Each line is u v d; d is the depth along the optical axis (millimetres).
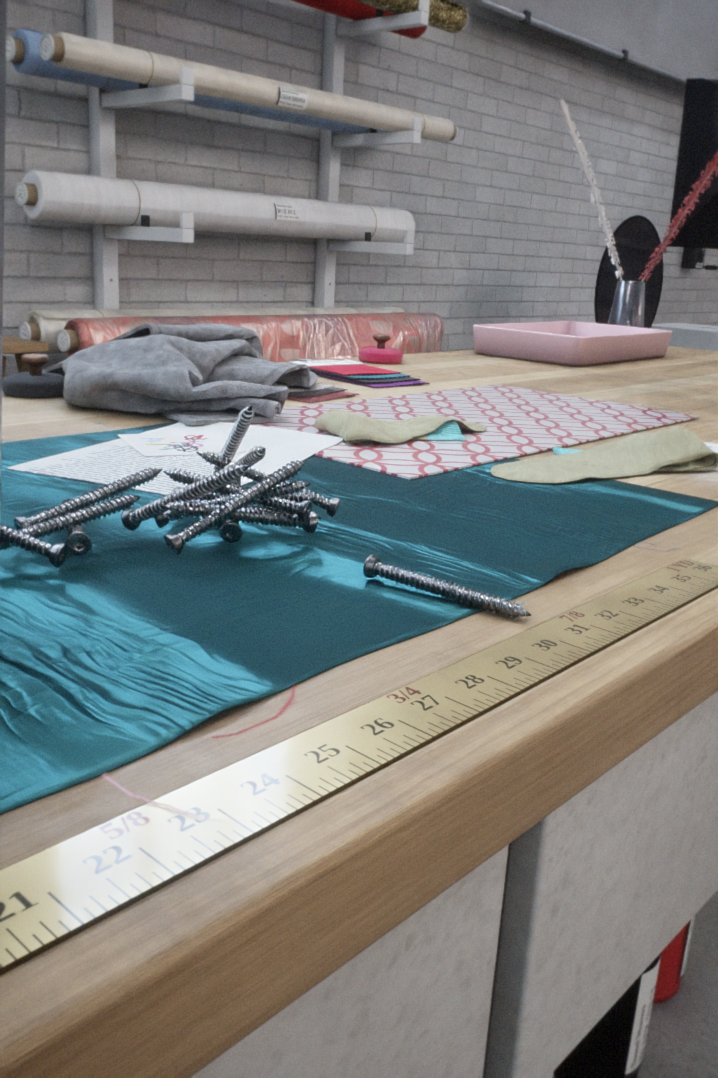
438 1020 352
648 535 538
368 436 729
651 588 453
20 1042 180
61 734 289
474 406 956
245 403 798
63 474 600
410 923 319
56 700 308
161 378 793
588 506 595
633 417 942
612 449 743
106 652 348
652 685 372
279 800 263
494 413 920
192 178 2900
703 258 5432
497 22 3781
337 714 313
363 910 255
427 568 461
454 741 300
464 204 3895
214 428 768
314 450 703
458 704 325
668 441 726
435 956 338
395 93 3454
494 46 3802
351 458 686
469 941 355
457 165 3805
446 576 451
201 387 789
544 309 4522
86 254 2698
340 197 3374
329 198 3255
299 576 440
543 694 335
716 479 696
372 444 740
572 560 484
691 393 1171
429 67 3554
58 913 214
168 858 236
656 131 4911
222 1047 224
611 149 4630
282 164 3145
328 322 2969
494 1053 426
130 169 2738
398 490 609
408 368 1267
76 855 235
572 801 395
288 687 329
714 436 876
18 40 2262
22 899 218
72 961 200
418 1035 343
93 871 229
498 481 649
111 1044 196
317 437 744
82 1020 189
